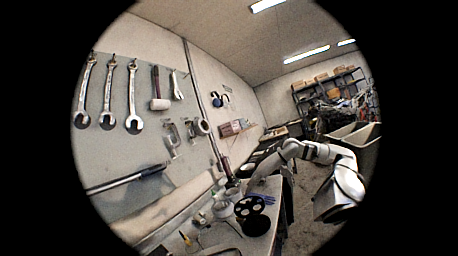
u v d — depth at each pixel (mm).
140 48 444
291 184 249
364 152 285
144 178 323
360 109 861
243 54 1620
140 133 374
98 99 219
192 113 711
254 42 1329
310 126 2789
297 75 2785
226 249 110
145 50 480
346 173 86
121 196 211
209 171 710
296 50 1643
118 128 288
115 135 271
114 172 226
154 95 483
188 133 628
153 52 541
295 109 3015
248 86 3046
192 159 588
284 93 3127
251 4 621
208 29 907
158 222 290
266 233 222
